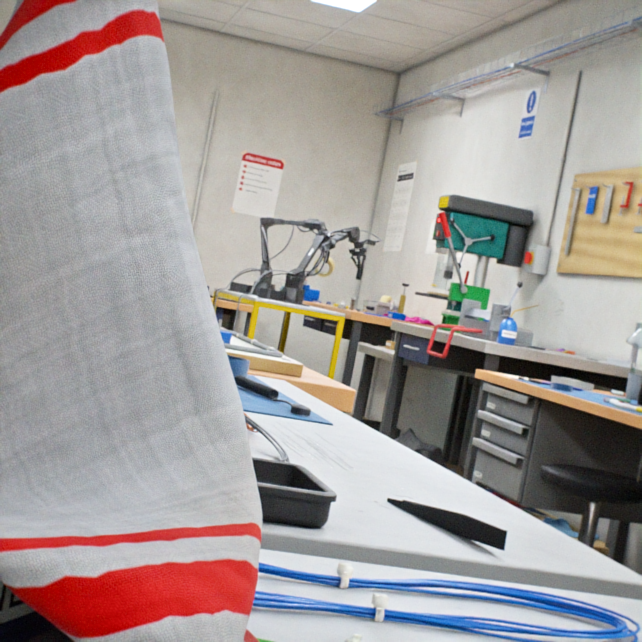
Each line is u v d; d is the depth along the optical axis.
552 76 6.251
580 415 4.009
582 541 3.795
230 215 8.824
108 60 0.364
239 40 8.763
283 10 7.675
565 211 5.812
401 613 0.455
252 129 8.821
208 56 8.723
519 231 6.124
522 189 6.372
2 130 0.345
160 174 0.379
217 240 8.815
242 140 8.810
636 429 4.054
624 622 0.498
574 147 5.841
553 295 5.776
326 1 7.234
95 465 0.372
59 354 0.363
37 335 0.358
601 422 4.026
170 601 0.310
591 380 5.119
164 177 0.380
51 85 0.352
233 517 0.361
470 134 7.300
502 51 7.021
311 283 8.981
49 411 0.367
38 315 0.356
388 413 5.662
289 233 8.924
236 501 0.372
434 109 8.068
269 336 8.938
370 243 6.978
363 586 0.497
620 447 4.046
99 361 0.372
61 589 0.301
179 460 0.381
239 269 8.862
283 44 8.753
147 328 0.377
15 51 0.349
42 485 0.363
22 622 0.350
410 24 7.414
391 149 8.893
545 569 0.614
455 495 0.810
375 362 8.349
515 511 0.788
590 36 5.887
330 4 7.289
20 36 0.350
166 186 0.381
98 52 0.361
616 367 4.650
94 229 0.362
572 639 0.479
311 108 8.903
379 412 8.065
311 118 8.907
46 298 0.357
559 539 0.710
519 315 6.122
